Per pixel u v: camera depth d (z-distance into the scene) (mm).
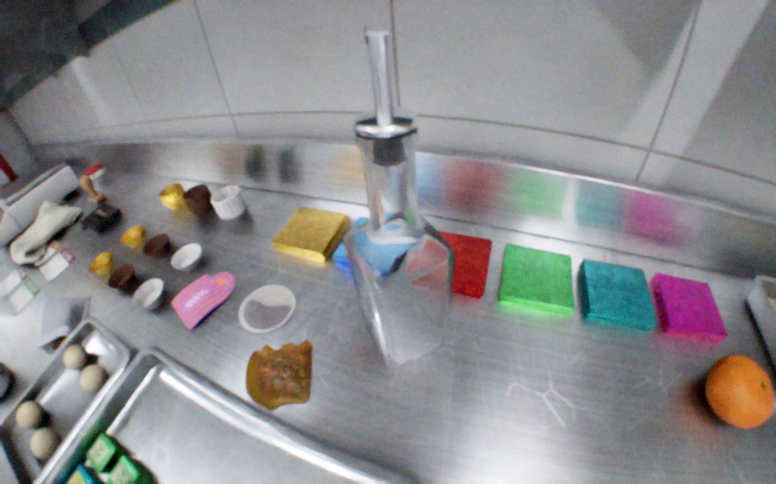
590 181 300
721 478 140
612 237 334
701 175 253
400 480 172
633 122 256
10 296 355
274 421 206
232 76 390
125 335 299
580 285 313
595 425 203
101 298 346
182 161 547
